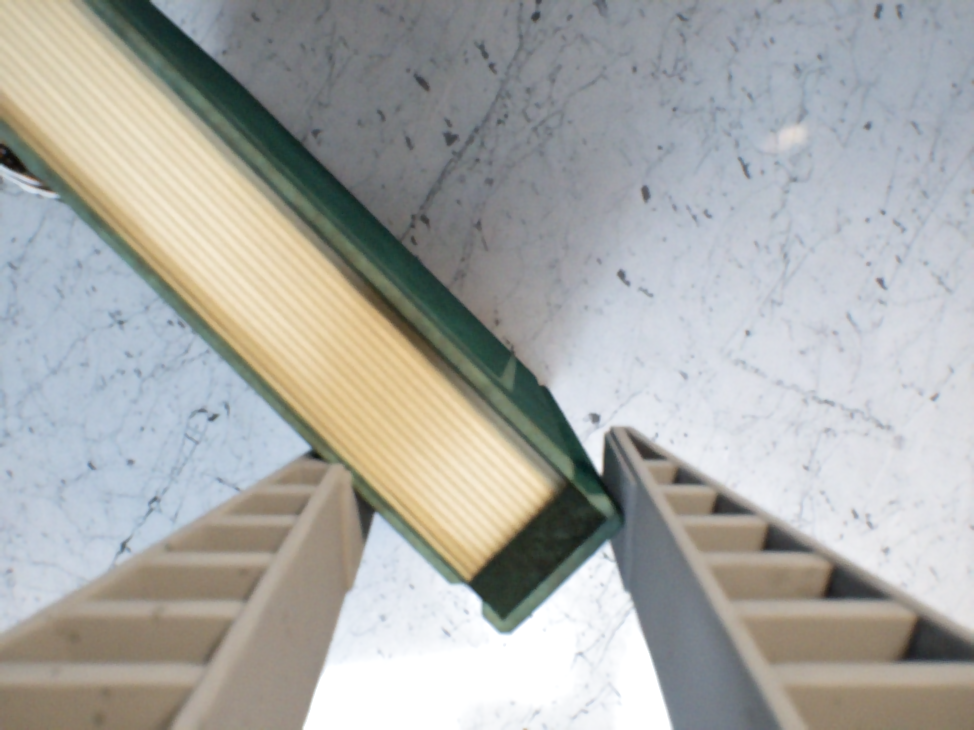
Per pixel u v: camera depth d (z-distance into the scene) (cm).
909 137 31.8
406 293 10.6
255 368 10.0
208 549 8.2
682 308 32.7
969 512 32.6
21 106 10.2
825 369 32.6
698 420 33.0
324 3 32.9
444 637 34.1
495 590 9.9
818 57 31.9
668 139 32.4
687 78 32.2
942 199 31.9
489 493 10.2
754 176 32.3
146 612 6.4
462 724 34.3
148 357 34.2
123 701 5.5
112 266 34.0
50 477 34.7
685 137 32.3
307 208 9.8
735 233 32.4
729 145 32.3
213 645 6.4
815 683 5.4
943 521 32.6
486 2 32.5
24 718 5.5
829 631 6.4
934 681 5.4
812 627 6.3
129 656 6.4
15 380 34.6
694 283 32.7
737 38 32.0
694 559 7.2
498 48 32.6
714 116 32.2
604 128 32.5
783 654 6.4
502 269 33.1
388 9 32.7
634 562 9.7
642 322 32.9
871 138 31.9
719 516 8.3
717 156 32.3
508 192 32.9
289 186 9.8
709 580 6.8
